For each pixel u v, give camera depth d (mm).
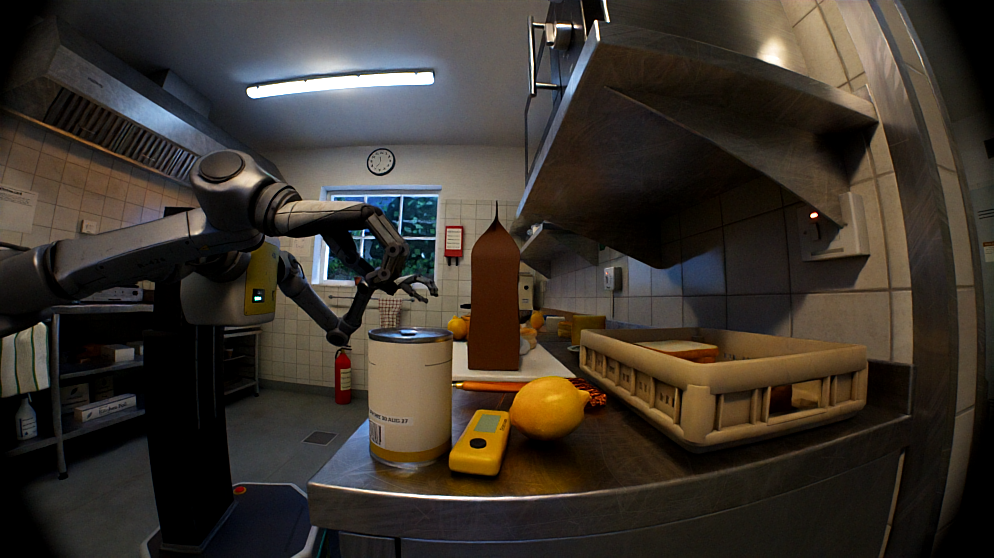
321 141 2719
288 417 2028
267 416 1980
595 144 407
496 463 203
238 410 1986
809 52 314
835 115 250
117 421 1088
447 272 2778
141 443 1229
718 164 425
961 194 194
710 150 385
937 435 169
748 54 301
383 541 177
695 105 285
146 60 1311
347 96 2058
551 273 2165
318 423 2006
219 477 697
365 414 2289
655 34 227
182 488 549
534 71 429
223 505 688
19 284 162
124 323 1543
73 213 1175
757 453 202
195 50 1351
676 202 628
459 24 1451
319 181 2820
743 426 213
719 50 229
